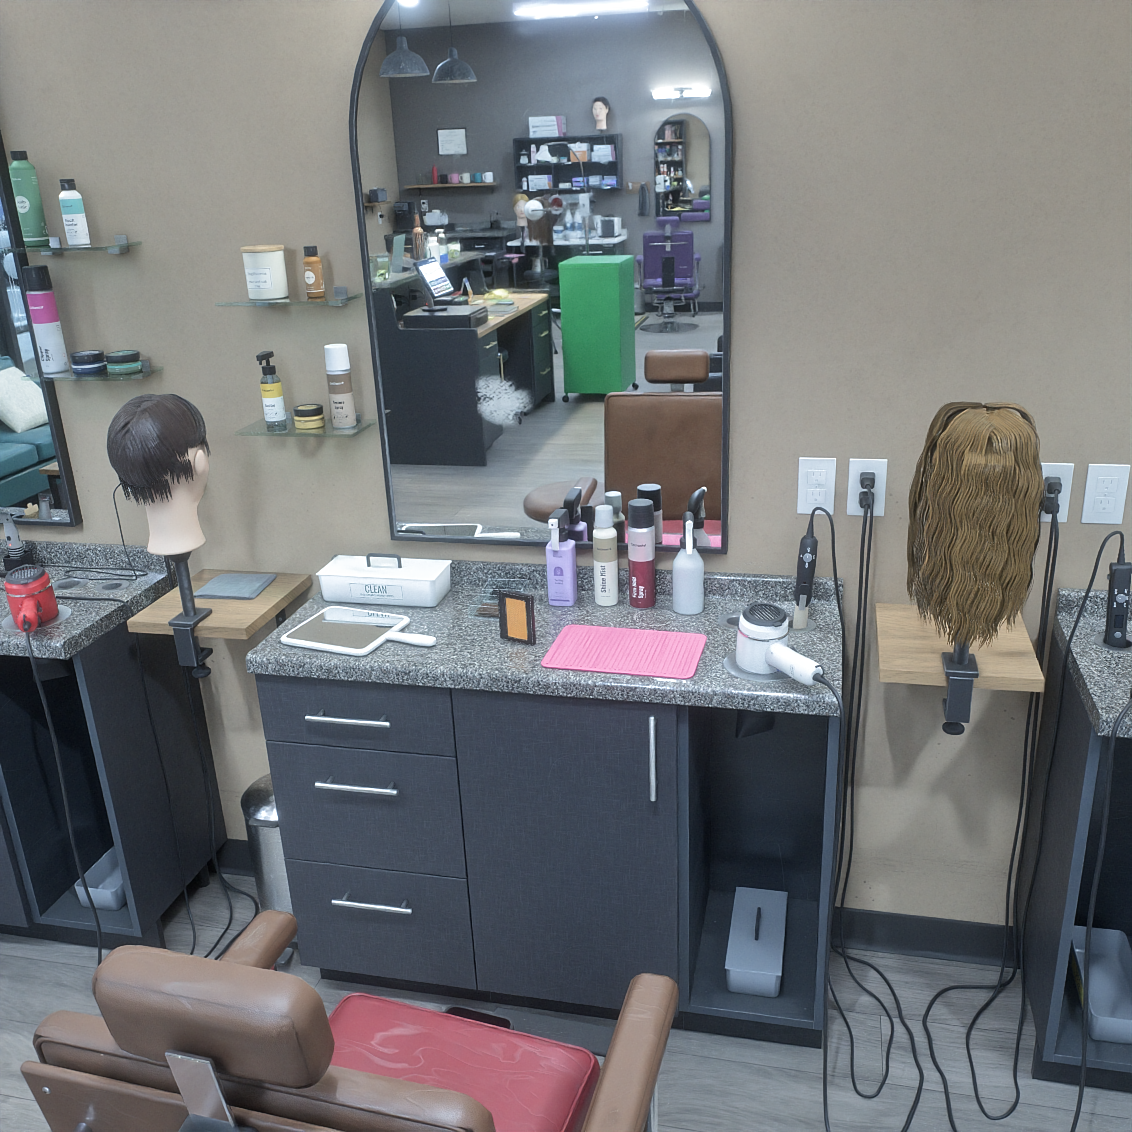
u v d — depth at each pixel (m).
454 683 1.996
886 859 2.405
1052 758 2.075
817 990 2.108
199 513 2.487
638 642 2.059
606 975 2.186
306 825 2.223
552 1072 1.433
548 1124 1.363
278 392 2.255
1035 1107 2.072
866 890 2.445
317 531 2.434
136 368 2.304
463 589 2.353
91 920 2.512
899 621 2.110
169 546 2.142
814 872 2.446
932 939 2.448
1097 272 1.896
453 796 2.113
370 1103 0.950
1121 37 1.766
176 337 2.341
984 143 1.864
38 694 2.493
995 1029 2.254
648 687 1.910
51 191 2.286
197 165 2.194
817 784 2.365
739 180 1.974
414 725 2.074
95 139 2.223
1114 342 1.929
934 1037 2.241
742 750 2.377
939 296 1.967
